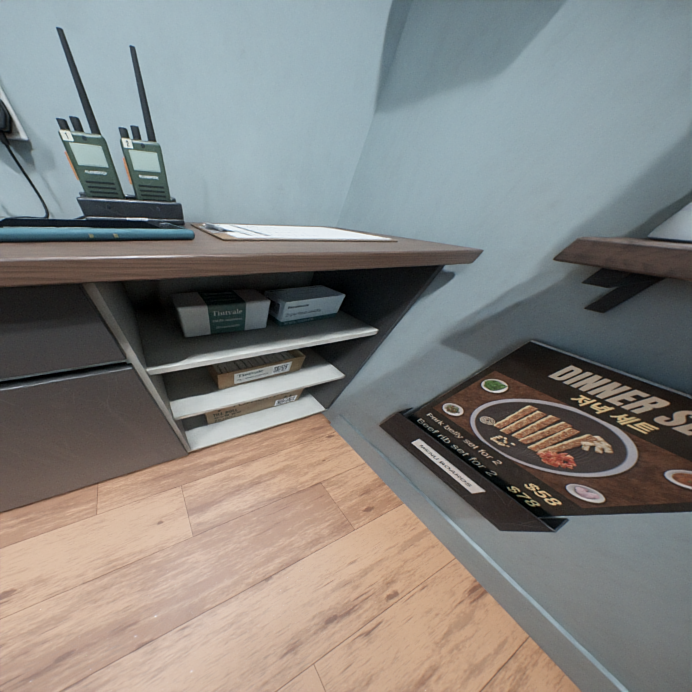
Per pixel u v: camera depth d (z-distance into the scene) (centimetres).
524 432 38.7
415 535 66.3
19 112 31.6
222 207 49.6
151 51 31.4
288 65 36.7
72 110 33.0
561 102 27.7
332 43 36.5
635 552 34.2
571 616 44.0
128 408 40.6
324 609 53.1
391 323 53.8
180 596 53.6
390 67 41.1
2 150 33.6
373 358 66.6
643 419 28.2
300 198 53.8
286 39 34.6
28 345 24.5
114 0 27.8
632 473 30.1
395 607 54.0
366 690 44.5
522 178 32.1
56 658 45.6
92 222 27.5
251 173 46.6
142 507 68.5
